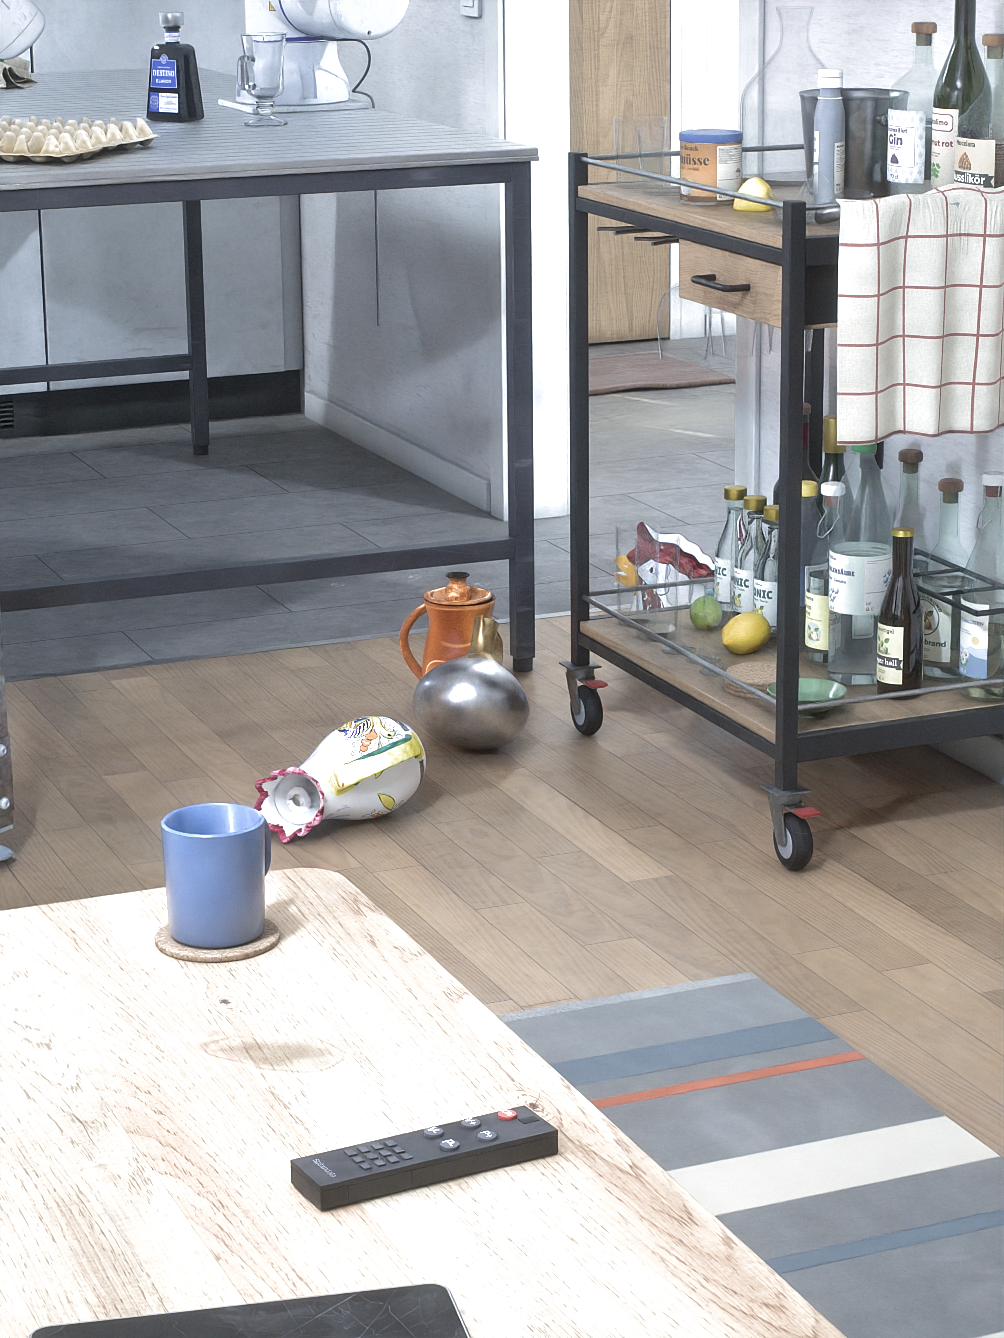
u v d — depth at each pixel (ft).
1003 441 13.055
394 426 20.312
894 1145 9.651
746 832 12.749
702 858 12.433
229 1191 6.270
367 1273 5.905
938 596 12.685
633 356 24.167
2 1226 6.119
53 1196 6.253
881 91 13.148
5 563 17.637
